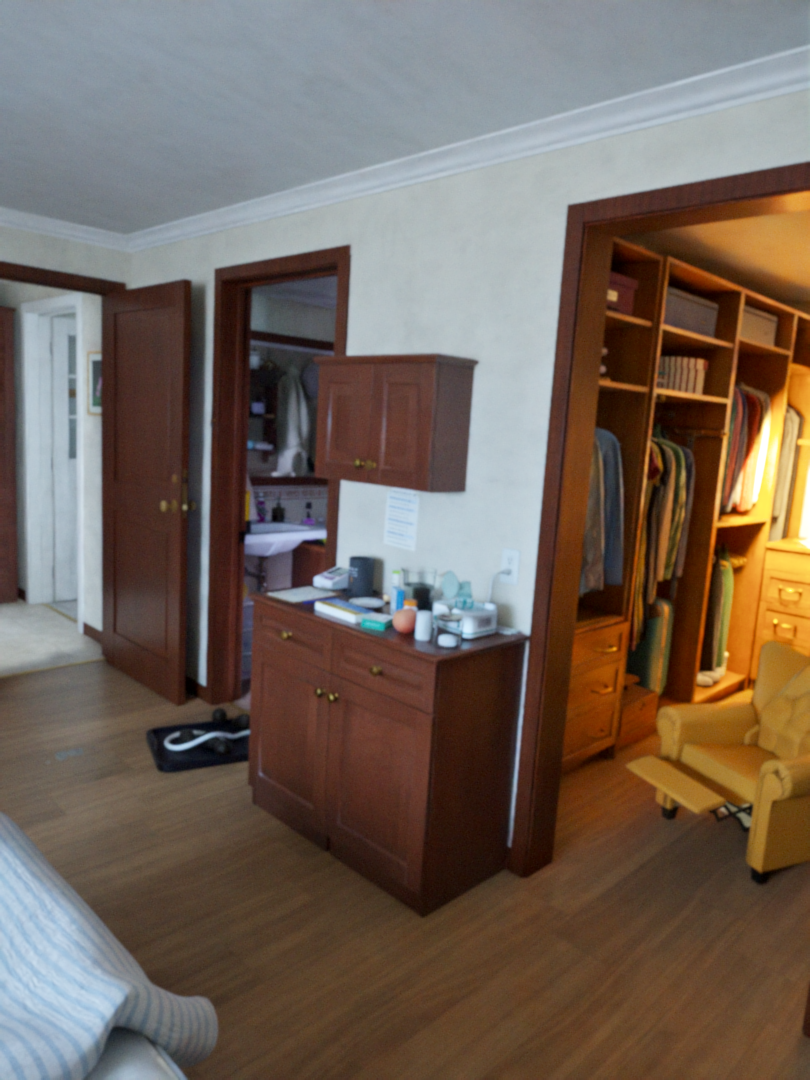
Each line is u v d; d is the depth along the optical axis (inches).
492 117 87.95
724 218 81.07
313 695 101.41
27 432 212.15
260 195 124.84
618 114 82.38
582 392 91.68
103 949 48.31
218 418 143.24
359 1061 69.70
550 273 90.98
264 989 77.74
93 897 90.62
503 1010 76.85
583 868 102.84
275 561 183.21
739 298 146.55
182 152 106.28
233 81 82.54
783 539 190.37
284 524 176.03
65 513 220.94
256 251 131.91
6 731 134.49
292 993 77.42
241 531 150.32
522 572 96.83
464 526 103.07
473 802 94.08
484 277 97.89
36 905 52.27
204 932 85.70
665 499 141.06
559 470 91.33
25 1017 42.90
